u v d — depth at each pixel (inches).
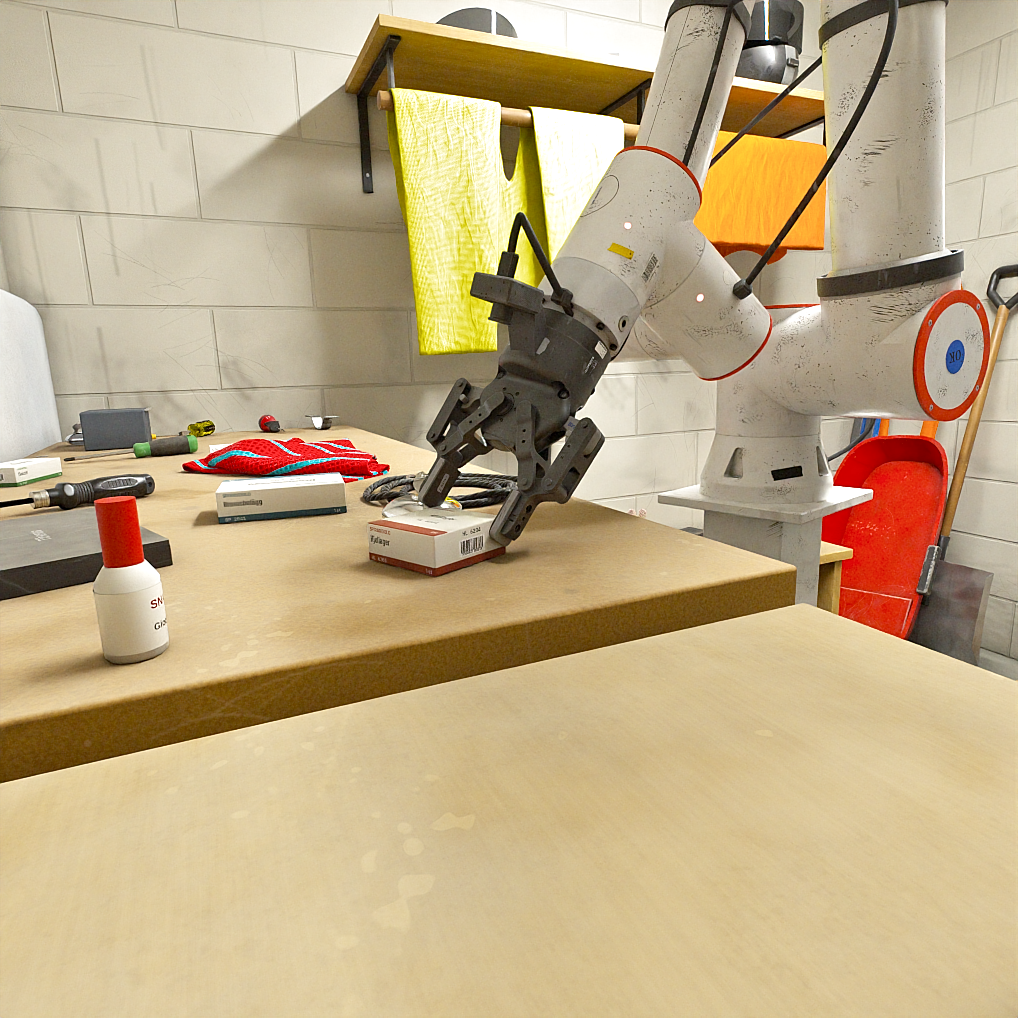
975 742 9.20
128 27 58.91
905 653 12.00
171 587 17.17
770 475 29.17
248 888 6.99
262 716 12.31
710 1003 5.59
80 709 11.09
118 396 63.24
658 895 6.72
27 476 35.54
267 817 8.10
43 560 17.26
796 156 75.08
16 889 7.11
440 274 61.24
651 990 5.72
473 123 60.40
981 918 6.36
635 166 19.73
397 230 70.87
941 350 23.60
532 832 7.68
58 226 59.26
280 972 6.01
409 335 73.26
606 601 15.11
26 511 28.06
